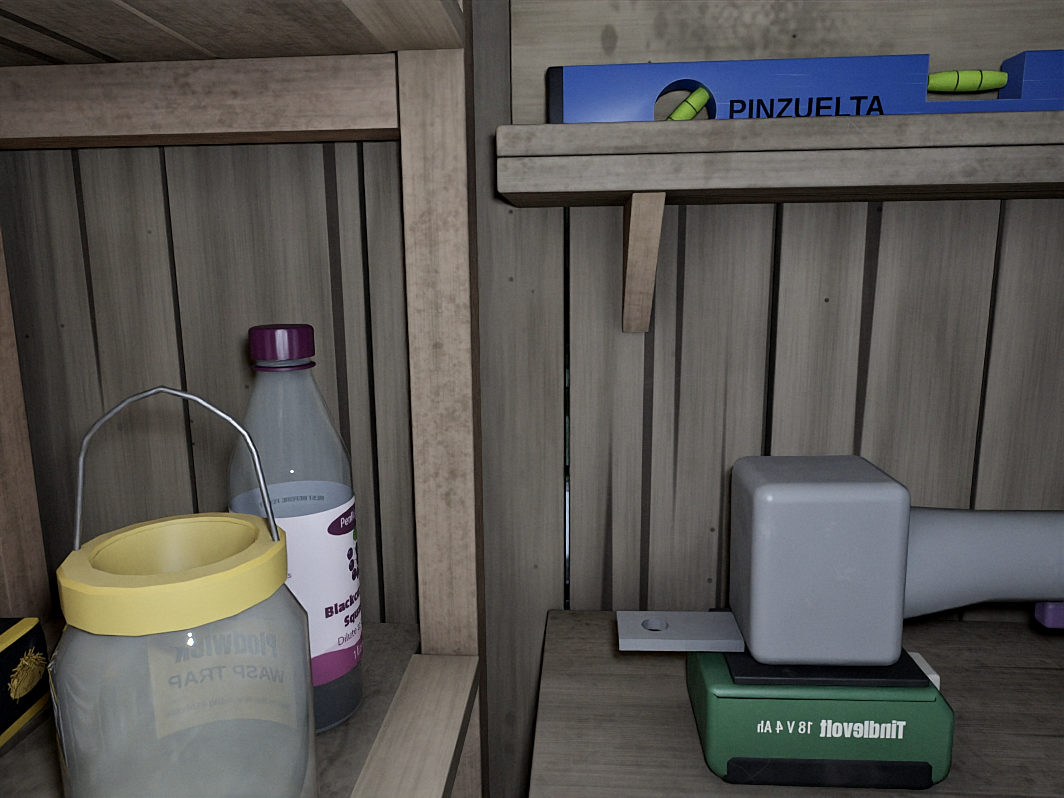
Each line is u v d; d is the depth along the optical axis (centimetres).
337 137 43.9
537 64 44.6
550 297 49.0
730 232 47.3
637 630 36.9
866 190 38.7
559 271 48.7
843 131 36.0
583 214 47.9
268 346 36.0
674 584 51.9
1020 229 46.0
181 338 52.2
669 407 49.7
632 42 44.0
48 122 42.6
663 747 37.3
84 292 51.5
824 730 33.7
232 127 41.8
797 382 48.7
